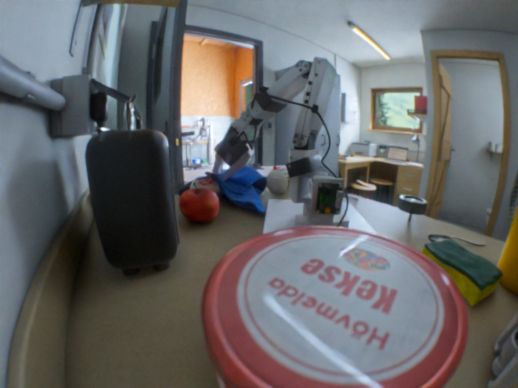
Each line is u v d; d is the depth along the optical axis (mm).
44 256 121
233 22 1766
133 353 102
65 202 216
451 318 54
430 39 1315
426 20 1141
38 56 107
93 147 144
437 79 1405
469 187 1875
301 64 273
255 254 130
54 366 54
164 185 182
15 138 93
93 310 131
